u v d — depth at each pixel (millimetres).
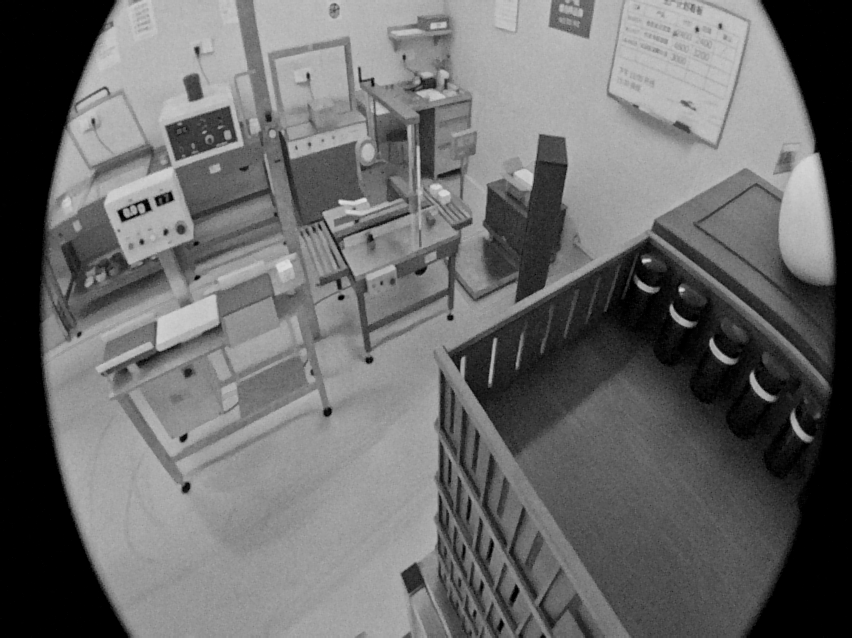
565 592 205
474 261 3004
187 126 2419
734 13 1502
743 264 353
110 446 1947
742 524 263
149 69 2565
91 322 2632
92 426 2021
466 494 324
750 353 318
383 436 2071
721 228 398
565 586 204
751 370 320
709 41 1678
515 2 2814
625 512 278
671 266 376
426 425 2118
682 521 270
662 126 2078
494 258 3032
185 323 1544
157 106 2725
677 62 1872
